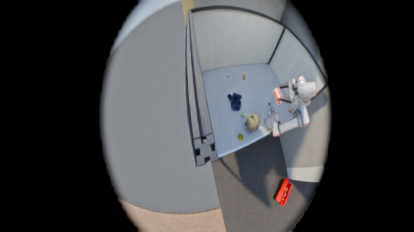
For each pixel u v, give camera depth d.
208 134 0.141
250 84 1.342
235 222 1.168
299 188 1.199
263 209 1.213
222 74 1.407
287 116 1.140
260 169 1.558
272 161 1.594
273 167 1.542
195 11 0.597
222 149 0.998
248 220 1.158
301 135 1.036
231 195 1.403
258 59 1.463
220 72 1.424
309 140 0.826
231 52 1.246
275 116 0.898
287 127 0.713
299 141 1.091
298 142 1.120
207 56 1.193
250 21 0.813
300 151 1.053
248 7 0.679
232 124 1.104
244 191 1.418
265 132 1.059
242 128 1.085
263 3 0.593
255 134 1.053
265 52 1.324
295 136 1.208
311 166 0.717
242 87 1.314
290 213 0.989
